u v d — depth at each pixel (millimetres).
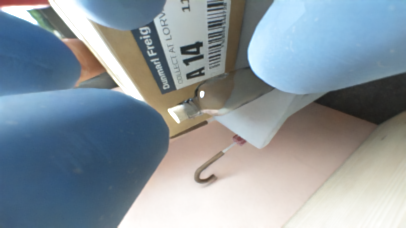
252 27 113
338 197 335
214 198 489
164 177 560
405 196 205
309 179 513
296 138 654
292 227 363
